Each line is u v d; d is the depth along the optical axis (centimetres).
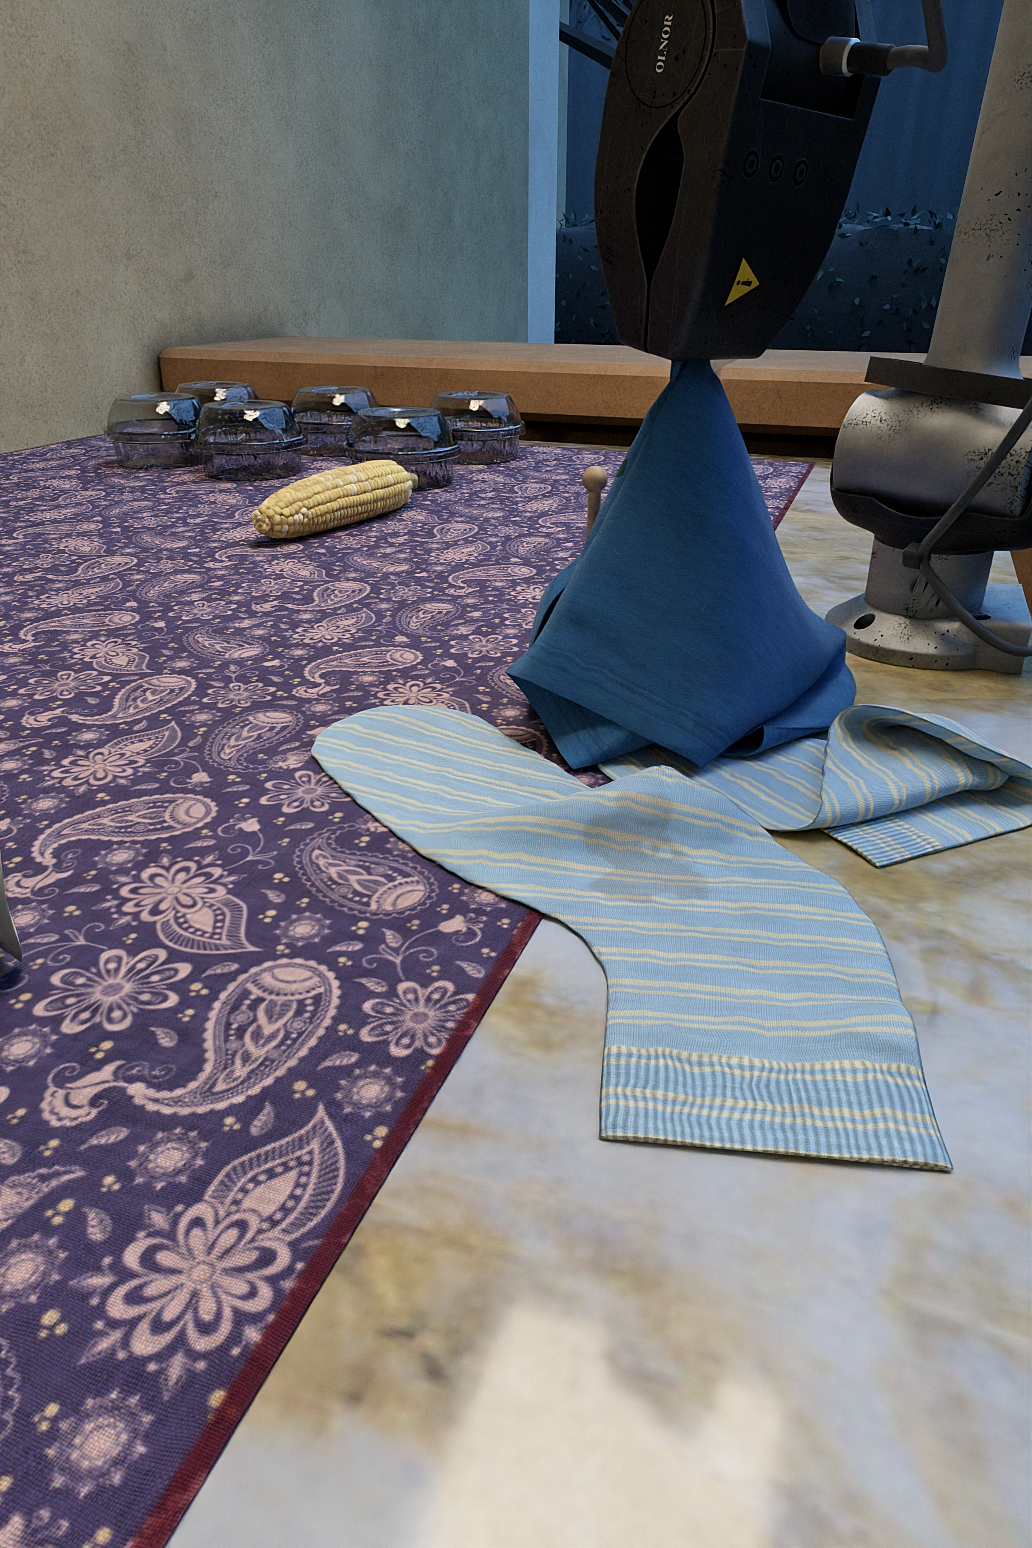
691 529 42.7
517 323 285.2
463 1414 19.3
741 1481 18.3
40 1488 18.0
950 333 52.0
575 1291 21.6
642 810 37.0
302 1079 27.0
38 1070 27.3
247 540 80.7
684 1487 18.2
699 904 34.4
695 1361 20.3
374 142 199.4
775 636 44.9
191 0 146.9
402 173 211.6
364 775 42.7
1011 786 41.9
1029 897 35.3
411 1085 26.9
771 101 34.8
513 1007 29.9
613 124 37.6
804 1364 20.2
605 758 43.5
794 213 38.3
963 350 51.7
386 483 86.0
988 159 49.0
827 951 32.0
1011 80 47.6
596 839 36.8
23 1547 17.2
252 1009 29.6
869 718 43.8
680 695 42.9
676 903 34.5
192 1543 17.4
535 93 272.0
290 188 175.9
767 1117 25.8
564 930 33.4
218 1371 19.9
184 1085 26.8
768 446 129.6
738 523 43.1
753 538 43.9
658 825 37.0
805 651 47.1
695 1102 26.2
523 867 36.0
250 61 161.1
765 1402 19.5
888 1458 18.6
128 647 57.8
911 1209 23.6
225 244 162.0
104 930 33.1
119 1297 21.3
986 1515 17.8
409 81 208.6
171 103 146.2
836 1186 24.1
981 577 55.9
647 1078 26.9
